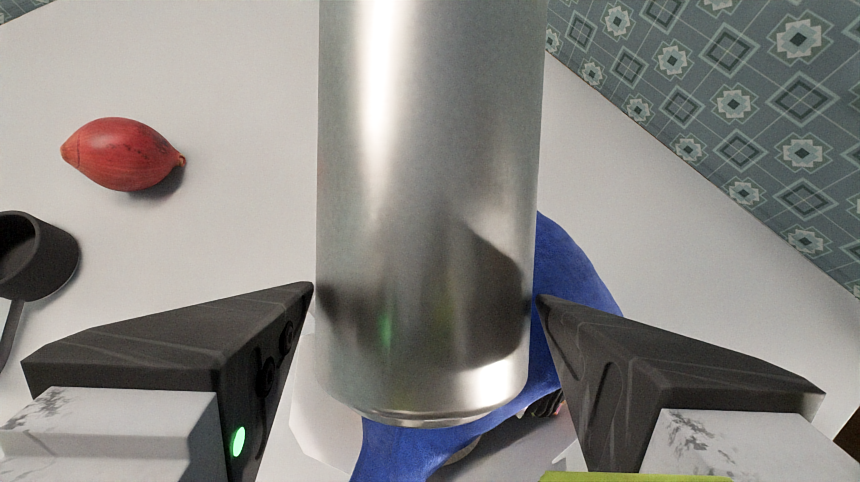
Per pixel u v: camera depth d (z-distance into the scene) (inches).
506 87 3.69
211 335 2.60
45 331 14.13
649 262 14.82
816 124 12.07
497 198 3.73
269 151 16.89
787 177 13.65
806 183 13.28
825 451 2.18
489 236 3.72
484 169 3.64
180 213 15.83
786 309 14.09
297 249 15.19
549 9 17.32
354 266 3.78
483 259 3.71
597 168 16.37
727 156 14.90
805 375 13.26
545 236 9.55
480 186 3.64
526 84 3.87
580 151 16.69
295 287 4.21
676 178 16.15
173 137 17.23
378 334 3.70
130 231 15.56
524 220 4.04
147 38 19.47
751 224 15.34
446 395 3.70
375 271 3.68
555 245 9.43
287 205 15.91
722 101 13.85
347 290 3.84
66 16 20.12
